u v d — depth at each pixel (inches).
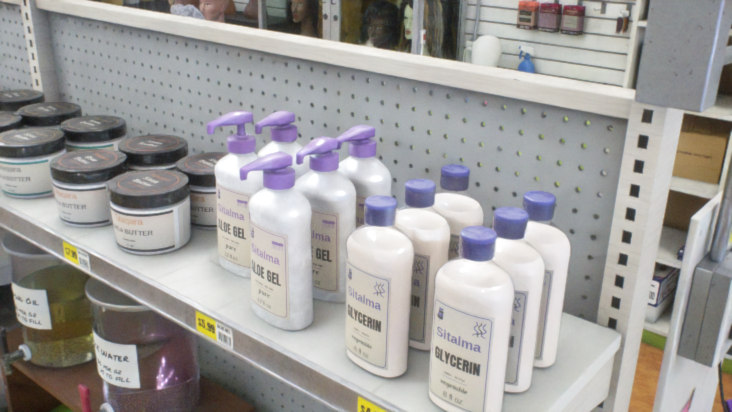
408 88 36.28
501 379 24.67
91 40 53.37
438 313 24.69
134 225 36.05
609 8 135.00
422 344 29.10
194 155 41.35
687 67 24.71
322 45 38.33
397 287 26.02
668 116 27.75
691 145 122.57
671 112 27.92
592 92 29.52
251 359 30.64
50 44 57.01
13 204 42.71
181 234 37.39
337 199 30.90
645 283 31.28
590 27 138.20
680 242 132.21
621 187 29.32
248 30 42.49
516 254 25.65
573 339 30.43
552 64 145.05
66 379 52.71
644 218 29.07
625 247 29.92
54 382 52.36
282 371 29.47
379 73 37.19
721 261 32.55
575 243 32.74
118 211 36.10
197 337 55.33
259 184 33.08
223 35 42.81
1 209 42.66
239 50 43.46
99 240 38.38
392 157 38.17
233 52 43.85
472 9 153.02
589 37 138.84
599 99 29.39
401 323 26.69
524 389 26.81
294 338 29.98
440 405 25.79
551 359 28.32
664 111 27.44
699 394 41.25
